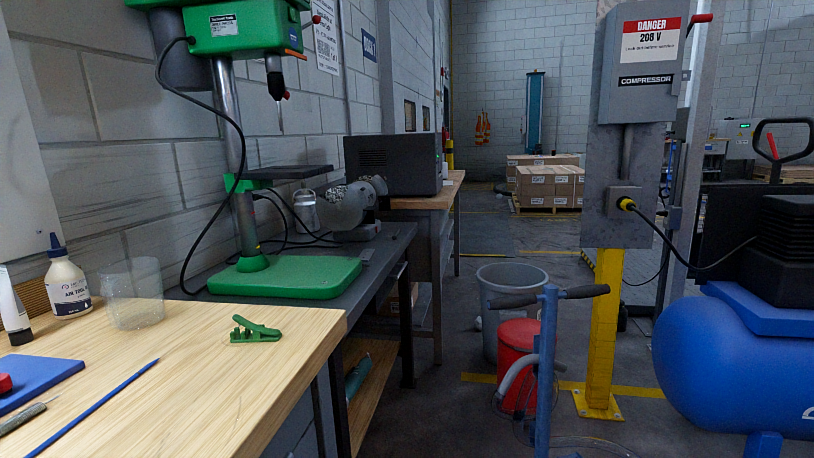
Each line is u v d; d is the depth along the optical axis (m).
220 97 0.960
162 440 0.417
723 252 1.407
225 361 0.560
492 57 8.326
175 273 1.078
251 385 0.503
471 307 2.658
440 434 1.560
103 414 0.460
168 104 1.048
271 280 0.989
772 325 1.158
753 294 1.313
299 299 0.951
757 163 7.874
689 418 1.339
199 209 1.169
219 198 1.252
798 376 1.140
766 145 7.766
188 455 0.396
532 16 7.985
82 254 0.829
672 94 1.167
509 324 1.656
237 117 0.983
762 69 7.464
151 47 0.994
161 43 0.916
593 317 1.602
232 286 0.979
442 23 7.205
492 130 8.704
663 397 1.720
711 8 1.613
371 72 2.859
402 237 1.472
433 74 5.562
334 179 2.189
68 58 0.797
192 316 0.706
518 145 8.682
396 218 1.899
